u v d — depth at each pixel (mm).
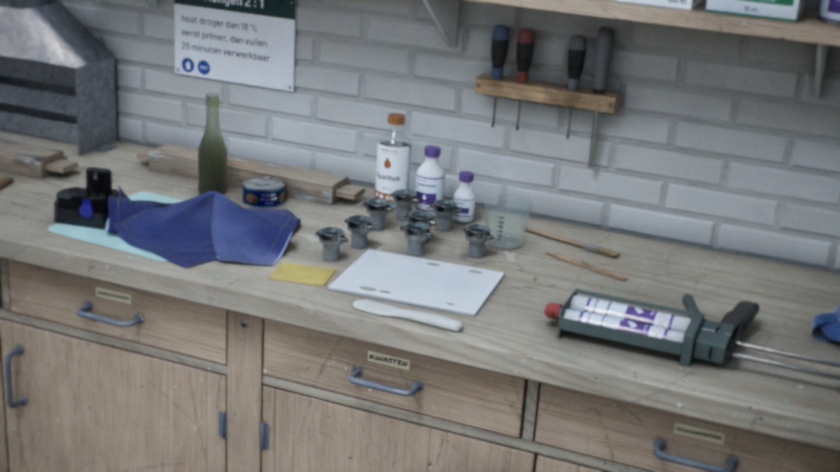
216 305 2045
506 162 2470
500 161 2475
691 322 1871
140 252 2149
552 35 2356
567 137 2371
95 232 2229
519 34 2334
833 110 2199
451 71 2456
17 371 2327
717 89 2267
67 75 2712
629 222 2408
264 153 2684
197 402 2179
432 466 2027
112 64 2731
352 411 2055
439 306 1992
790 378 1828
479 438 1984
